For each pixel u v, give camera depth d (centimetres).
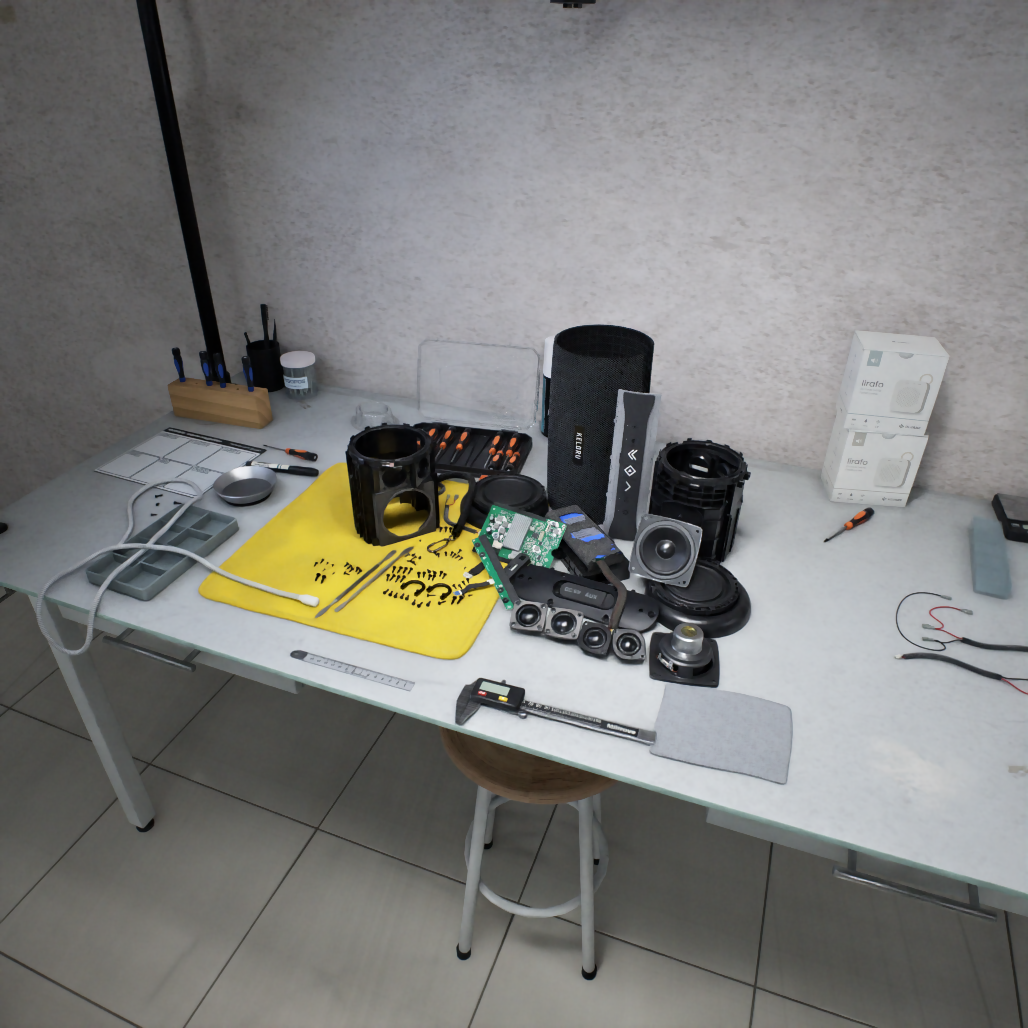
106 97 151.4
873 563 113.6
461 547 115.5
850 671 94.3
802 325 126.9
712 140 117.3
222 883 148.2
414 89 129.4
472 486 122.9
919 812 77.0
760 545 117.3
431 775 170.9
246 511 124.1
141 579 108.0
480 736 86.0
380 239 146.4
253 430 148.8
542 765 106.5
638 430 109.5
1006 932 140.3
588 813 113.8
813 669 94.6
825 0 103.0
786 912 144.3
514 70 122.2
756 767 81.5
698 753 83.0
